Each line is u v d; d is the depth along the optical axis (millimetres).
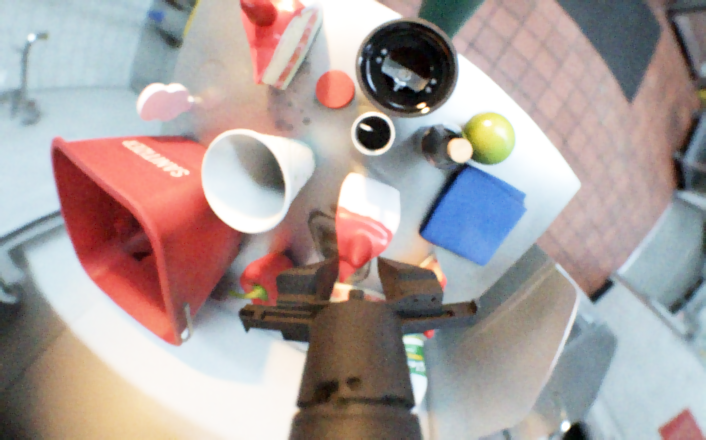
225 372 244
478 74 176
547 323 254
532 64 739
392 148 223
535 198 228
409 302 129
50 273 136
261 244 295
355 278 307
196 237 153
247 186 190
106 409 104
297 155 170
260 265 244
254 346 305
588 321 353
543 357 229
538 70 746
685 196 686
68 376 91
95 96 462
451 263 282
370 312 107
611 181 922
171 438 134
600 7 449
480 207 231
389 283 164
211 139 229
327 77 183
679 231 936
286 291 142
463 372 347
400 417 57
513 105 184
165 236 113
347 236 199
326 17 162
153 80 801
